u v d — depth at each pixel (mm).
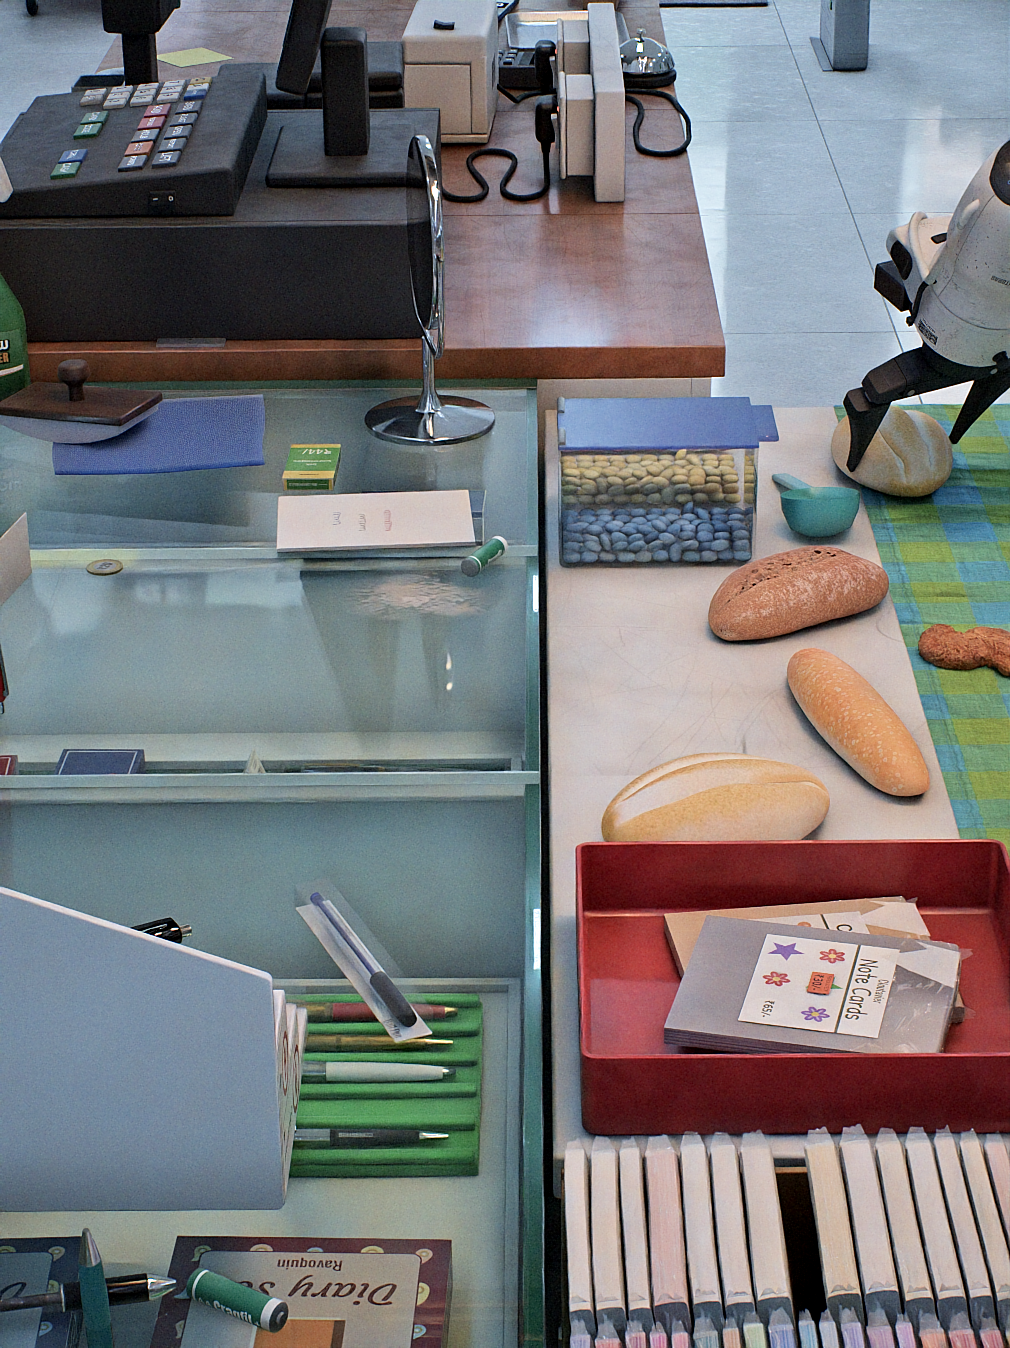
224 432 2333
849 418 2199
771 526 2215
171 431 2337
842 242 5848
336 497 2191
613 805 1727
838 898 1660
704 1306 1292
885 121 6747
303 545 2104
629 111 3215
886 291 2198
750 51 7431
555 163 3015
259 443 2308
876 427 2207
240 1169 1349
